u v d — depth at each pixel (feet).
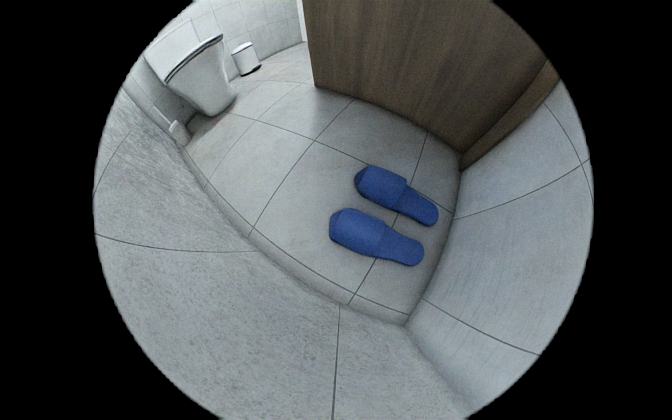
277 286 0.723
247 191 1.254
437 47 0.526
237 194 1.246
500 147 0.674
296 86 1.795
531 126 0.269
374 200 1.164
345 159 1.342
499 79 0.357
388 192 1.058
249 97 1.799
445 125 1.223
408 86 1.091
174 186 0.641
